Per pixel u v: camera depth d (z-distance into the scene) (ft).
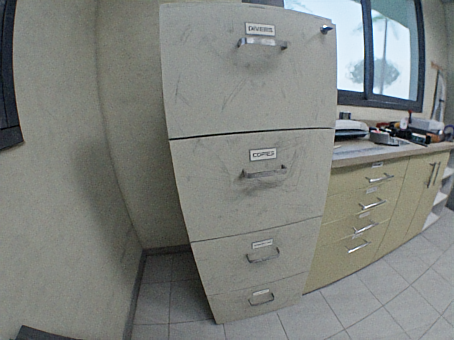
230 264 1.936
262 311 2.560
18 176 0.973
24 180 1.047
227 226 1.731
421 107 4.652
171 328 2.406
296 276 2.360
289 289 2.462
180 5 1.035
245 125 1.432
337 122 2.691
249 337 2.322
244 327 2.501
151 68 2.752
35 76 1.112
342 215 2.260
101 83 2.580
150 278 3.418
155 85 2.880
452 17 3.309
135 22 2.356
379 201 2.420
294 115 1.499
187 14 1.025
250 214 1.744
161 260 3.956
